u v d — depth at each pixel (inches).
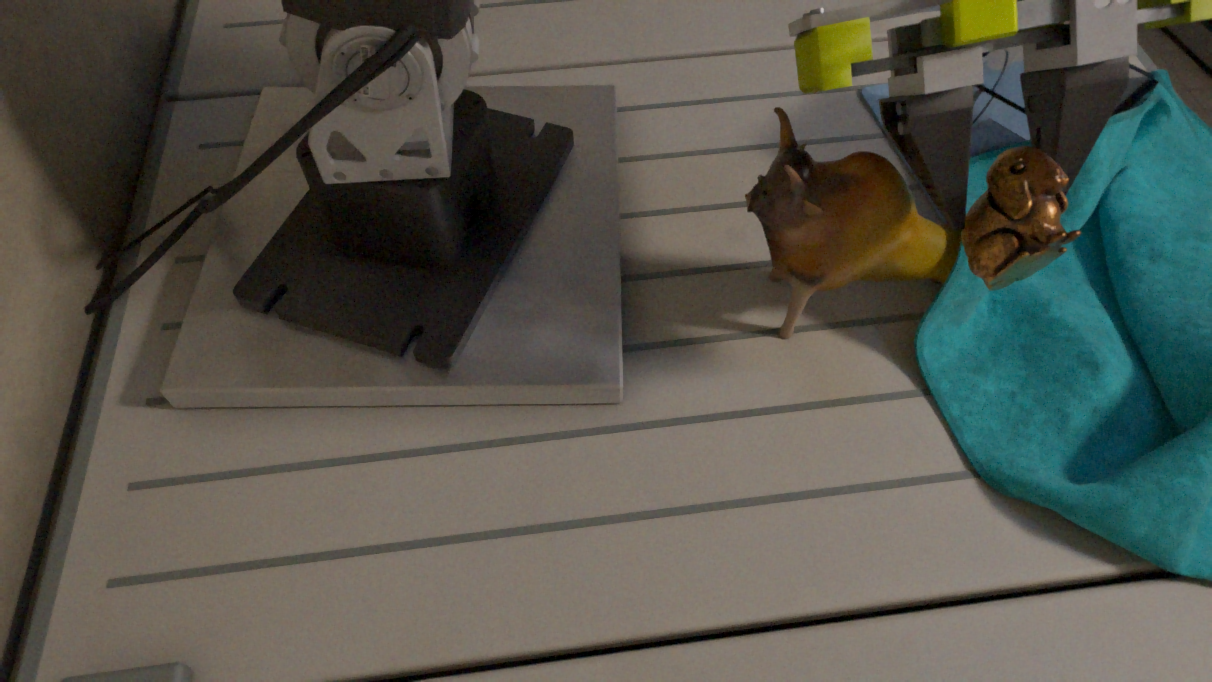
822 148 21.15
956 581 14.91
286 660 14.15
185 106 22.04
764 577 14.95
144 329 18.00
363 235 17.37
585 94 21.23
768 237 16.29
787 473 16.09
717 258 19.11
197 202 20.10
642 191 20.30
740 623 14.56
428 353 16.37
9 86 16.48
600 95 21.21
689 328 18.01
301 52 13.86
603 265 18.08
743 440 16.49
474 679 13.98
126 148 20.97
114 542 15.32
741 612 14.60
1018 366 17.18
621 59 23.25
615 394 16.58
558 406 16.92
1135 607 14.65
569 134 19.89
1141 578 22.37
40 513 15.96
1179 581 14.92
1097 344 16.82
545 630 14.43
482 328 17.14
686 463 16.21
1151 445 16.17
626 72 22.82
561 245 18.40
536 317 17.30
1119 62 12.75
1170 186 19.41
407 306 17.02
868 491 15.88
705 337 17.85
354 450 16.37
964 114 12.93
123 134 20.89
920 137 13.07
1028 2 12.27
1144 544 14.63
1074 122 13.13
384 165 15.50
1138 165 19.53
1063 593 14.82
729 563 15.09
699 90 22.40
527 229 18.59
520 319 17.27
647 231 19.58
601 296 17.61
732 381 17.26
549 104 21.02
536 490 15.89
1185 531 14.53
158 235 19.51
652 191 20.30
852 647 14.27
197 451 16.36
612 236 18.55
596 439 16.50
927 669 14.07
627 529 15.45
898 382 17.24
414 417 16.78
